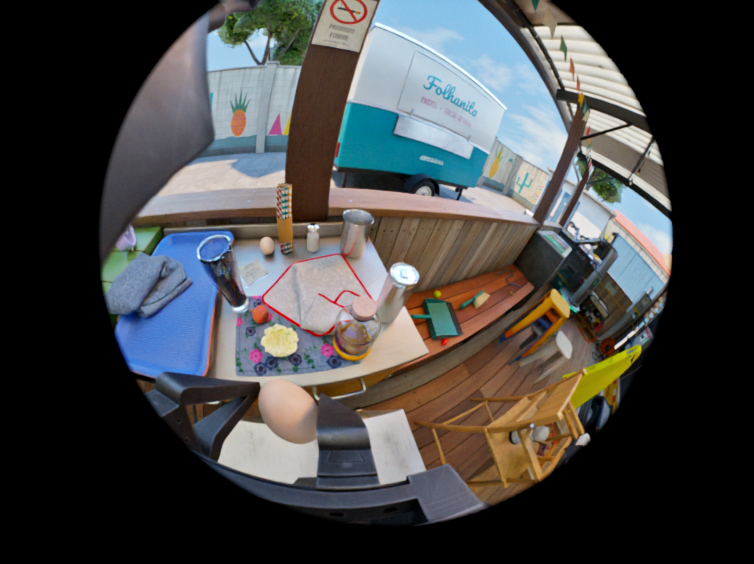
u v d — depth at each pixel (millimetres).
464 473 370
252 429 156
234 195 451
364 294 436
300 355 268
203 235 353
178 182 1938
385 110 2071
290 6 1650
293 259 460
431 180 3396
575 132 901
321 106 352
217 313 254
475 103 2395
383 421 267
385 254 800
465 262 1174
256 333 265
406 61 1639
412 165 2835
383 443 218
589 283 1426
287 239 436
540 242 1462
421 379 990
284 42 3471
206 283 274
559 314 894
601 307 1356
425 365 1089
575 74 553
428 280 1112
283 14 1944
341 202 579
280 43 3475
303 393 85
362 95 1817
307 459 147
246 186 2446
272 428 53
